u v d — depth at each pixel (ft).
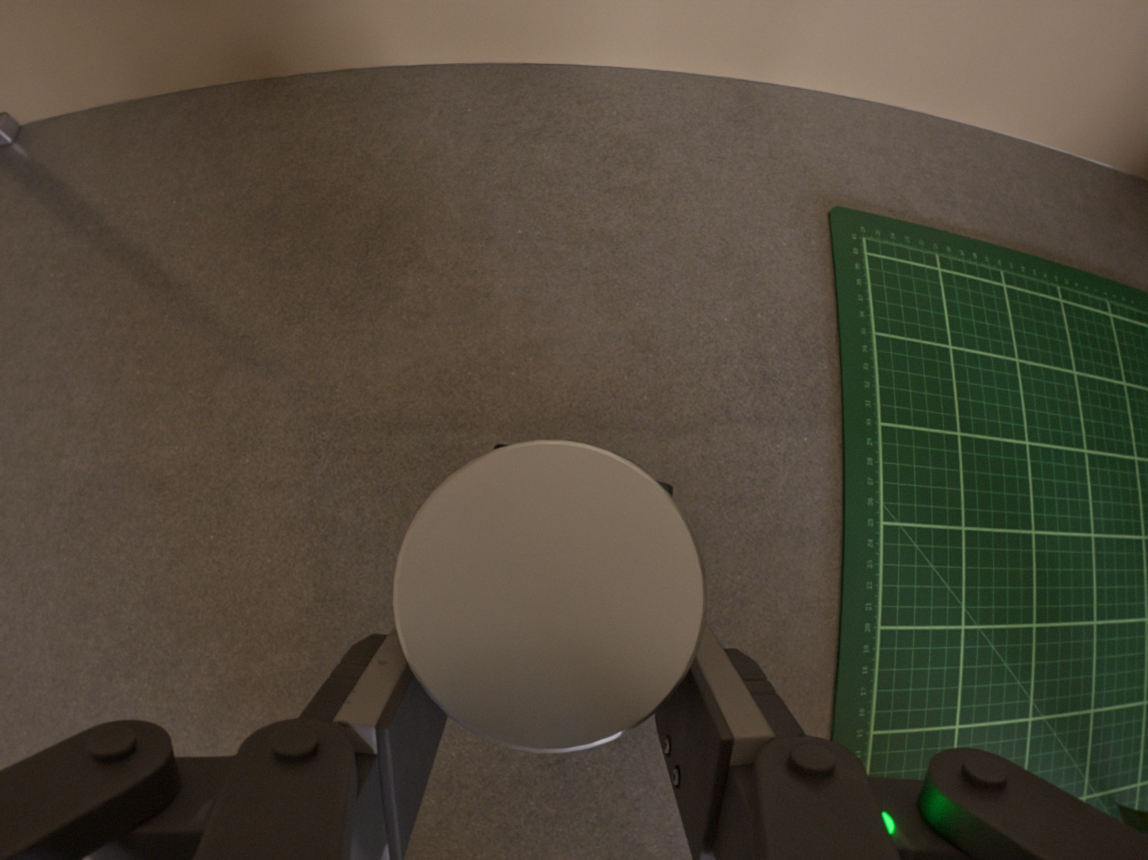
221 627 0.741
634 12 0.910
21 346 0.831
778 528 0.826
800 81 1.044
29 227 0.898
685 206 0.960
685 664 0.219
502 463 0.236
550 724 0.210
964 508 0.840
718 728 0.199
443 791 0.706
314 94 0.998
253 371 0.844
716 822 0.196
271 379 0.842
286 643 0.744
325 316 0.874
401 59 1.006
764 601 0.798
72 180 0.931
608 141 0.990
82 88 0.922
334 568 0.777
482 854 0.685
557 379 0.866
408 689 0.215
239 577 0.763
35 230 0.897
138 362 0.837
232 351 0.851
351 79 1.011
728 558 0.811
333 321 0.872
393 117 0.986
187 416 0.819
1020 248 0.999
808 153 1.014
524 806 0.707
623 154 0.984
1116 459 0.881
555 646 0.218
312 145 0.963
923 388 0.889
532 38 0.972
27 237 0.892
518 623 0.220
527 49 0.999
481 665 0.215
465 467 0.235
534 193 0.951
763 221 0.963
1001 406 0.891
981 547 0.824
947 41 0.880
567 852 0.692
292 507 0.795
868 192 1.000
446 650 0.215
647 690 0.215
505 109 1.000
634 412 0.859
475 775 0.715
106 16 0.768
